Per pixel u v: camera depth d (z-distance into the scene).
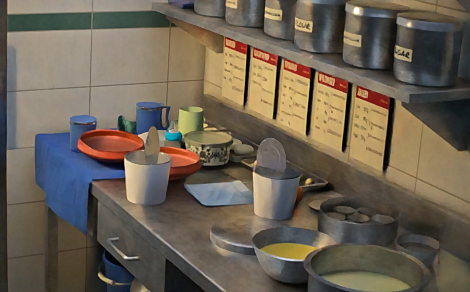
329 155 2.787
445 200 2.392
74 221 2.819
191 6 3.124
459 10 2.295
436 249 2.244
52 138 3.107
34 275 3.337
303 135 2.938
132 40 3.295
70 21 3.161
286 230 2.243
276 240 2.234
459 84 2.218
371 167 2.651
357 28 2.307
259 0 2.800
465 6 2.184
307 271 1.902
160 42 3.352
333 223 2.357
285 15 2.634
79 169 2.812
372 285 1.993
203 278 2.147
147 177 2.531
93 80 3.260
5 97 3.117
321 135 2.824
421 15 2.190
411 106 2.178
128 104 3.352
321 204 2.466
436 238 2.399
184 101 3.463
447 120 2.248
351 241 2.341
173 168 2.687
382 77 2.236
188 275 2.214
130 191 2.566
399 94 2.118
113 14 3.233
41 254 3.330
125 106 3.348
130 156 2.618
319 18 2.460
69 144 3.056
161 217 2.478
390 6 2.312
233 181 2.806
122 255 2.470
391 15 2.276
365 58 2.311
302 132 2.911
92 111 3.288
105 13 3.218
